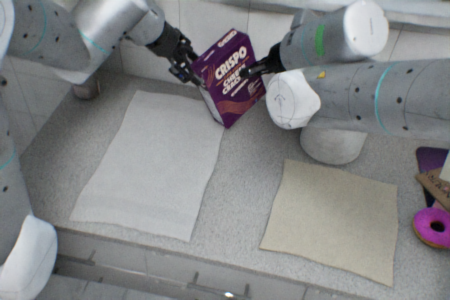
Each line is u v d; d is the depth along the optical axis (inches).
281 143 53.11
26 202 26.85
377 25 31.85
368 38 31.41
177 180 48.33
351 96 26.07
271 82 31.22
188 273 46.39
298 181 49.03
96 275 51.17
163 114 55.04
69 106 55.54
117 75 60.01
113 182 47.77
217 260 42.49
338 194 48.16
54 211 45.32
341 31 31.22
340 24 31.29
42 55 29.51
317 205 47.07
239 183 48.75
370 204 47.56
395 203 47.80
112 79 59.40
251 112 56.49
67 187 47.34
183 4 51.86
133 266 47.87
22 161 49.41
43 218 44.74
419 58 50.44
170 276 47.69
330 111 27.71
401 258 43.75
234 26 52.37
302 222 45.50
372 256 43.46
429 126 22.64
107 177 48.10
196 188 47.66
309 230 44.94
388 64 25.31
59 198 46.38
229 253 43.02
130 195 46.71
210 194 47.57
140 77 59.99
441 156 52.79
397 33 48.94
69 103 55.89
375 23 31.77
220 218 45.61
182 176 48.76
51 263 30.53
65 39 30.21
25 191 26.69
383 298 40.98
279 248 43.37
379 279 41.89
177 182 48.18
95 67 35.73
